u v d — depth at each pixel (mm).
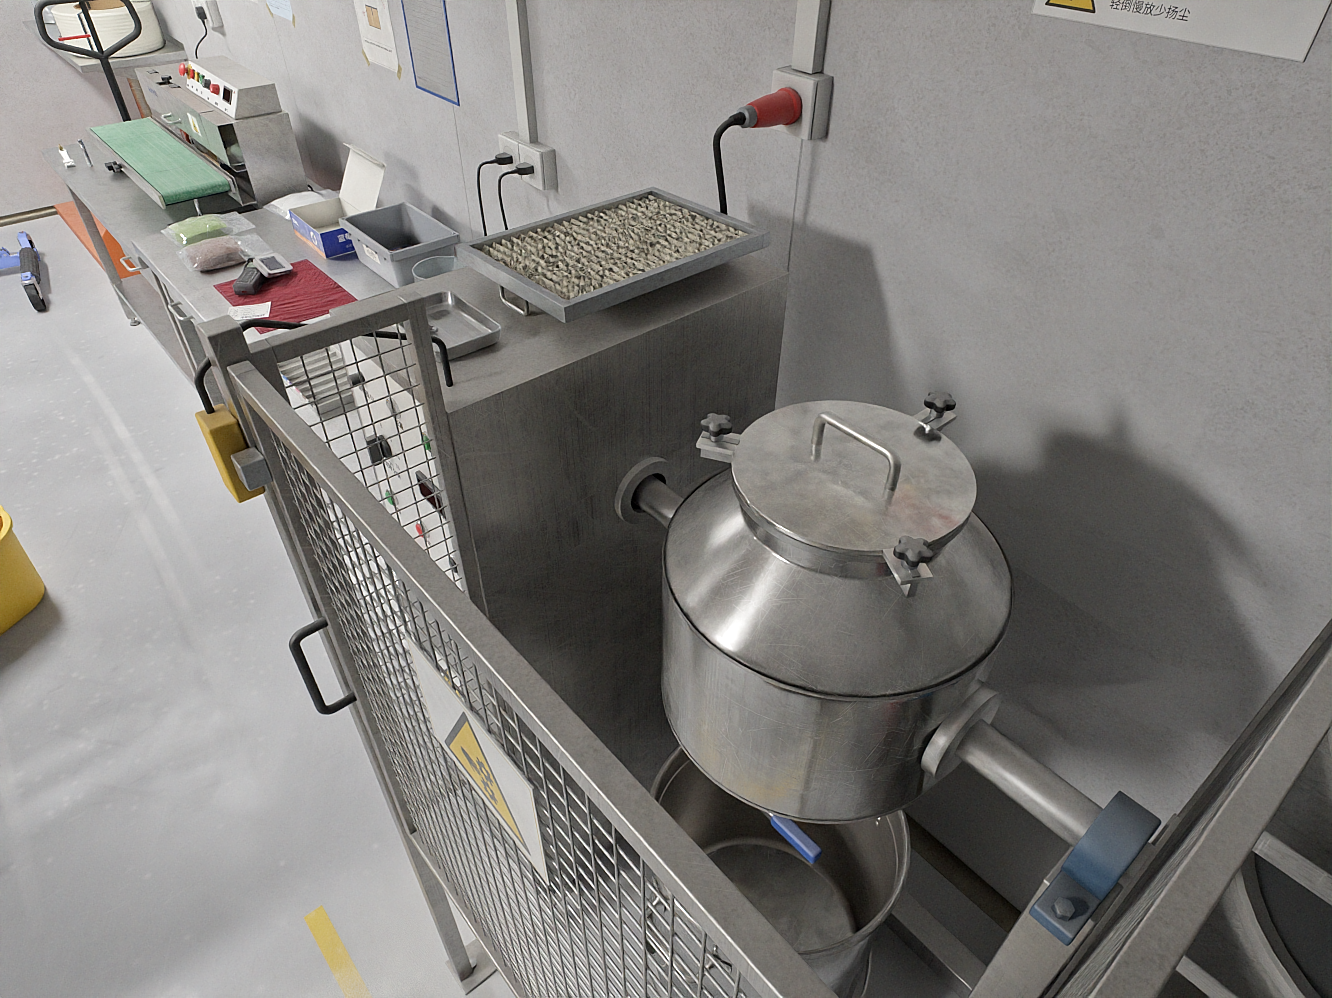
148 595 2451
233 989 1653
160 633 2342
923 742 898
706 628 875
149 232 2620
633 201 1314
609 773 439
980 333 1238
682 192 1604
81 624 2363
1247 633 1122
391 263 2139
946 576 856
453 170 2263
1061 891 841
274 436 757
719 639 864
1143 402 1096
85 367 3399
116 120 4589
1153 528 1161
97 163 3087
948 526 813
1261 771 445
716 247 1149
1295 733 463
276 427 680
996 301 1196
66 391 3264
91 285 3953
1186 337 1022
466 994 1647
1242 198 917
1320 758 772
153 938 1724
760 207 1466
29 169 4448
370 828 1911
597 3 1561
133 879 1816
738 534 892
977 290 1212
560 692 1373
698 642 888
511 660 496
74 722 2117
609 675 1449
